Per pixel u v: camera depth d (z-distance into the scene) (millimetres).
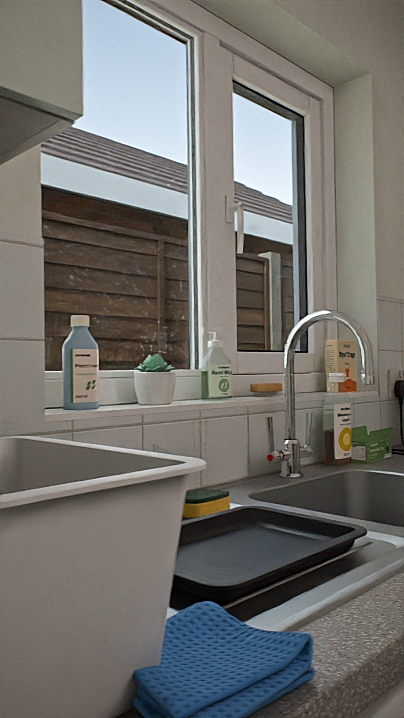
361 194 1757
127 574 389
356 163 1770
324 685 436
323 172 1788
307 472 1328
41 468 576
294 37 1548
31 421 915
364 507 1345
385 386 1739
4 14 562
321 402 1494
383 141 1779
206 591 601
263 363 1566
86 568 364
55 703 358
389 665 497
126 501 382
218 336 1425
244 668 417
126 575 388
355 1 1679
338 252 1813
